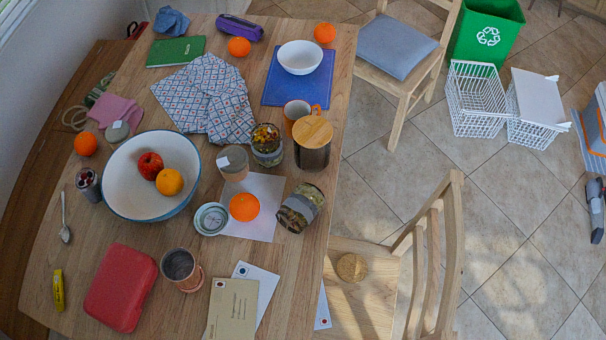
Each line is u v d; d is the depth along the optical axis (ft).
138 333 2.806
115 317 2.635
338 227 6.073
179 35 4.724
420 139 7.005
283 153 3.761
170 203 3.407
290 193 3.532
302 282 3.099
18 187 4.588
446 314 2.373
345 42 4.645
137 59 4.492
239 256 3.205
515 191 6.452
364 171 6.623
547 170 6.701
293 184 3.582
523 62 8.315
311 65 4.327
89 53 6.067
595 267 5.627
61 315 2.807
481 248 5.890
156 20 4.723
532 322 5.202
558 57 8.551
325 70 4.344
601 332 4.957
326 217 3.412
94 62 5.927
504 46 7.113
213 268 3.141
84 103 5.343
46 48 4.877
